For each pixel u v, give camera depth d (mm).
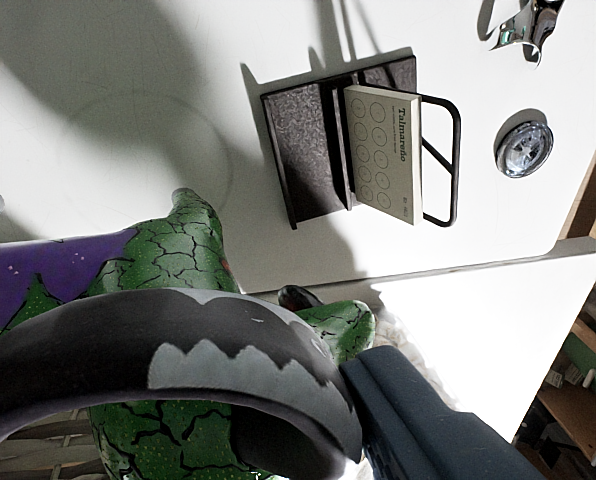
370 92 253
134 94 250
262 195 306
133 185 280
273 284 354
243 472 88
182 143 273
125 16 228
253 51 252
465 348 466
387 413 55
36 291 126
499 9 272
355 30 259
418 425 51
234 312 56
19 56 227
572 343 1680
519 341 482
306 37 255
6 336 54
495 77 297
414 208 271
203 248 143
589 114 333
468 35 277
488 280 413
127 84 247
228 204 304
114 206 285
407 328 425
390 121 250
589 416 1773
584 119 334
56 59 232
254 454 81
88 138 258
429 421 51
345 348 127
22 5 216
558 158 350
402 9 259
